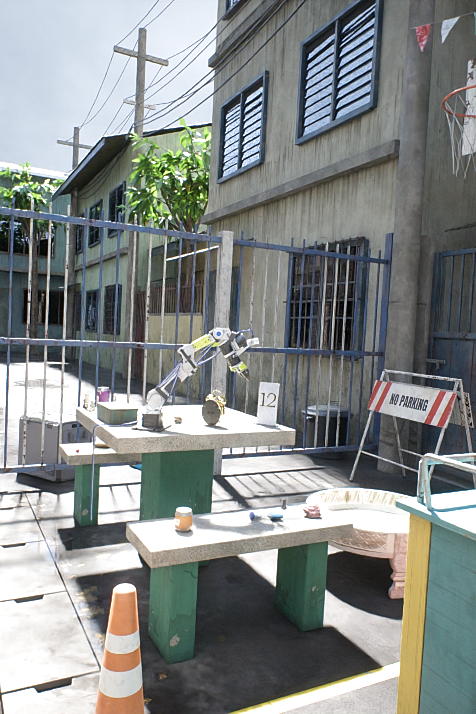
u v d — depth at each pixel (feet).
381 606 8.001
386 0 17.914
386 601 8.161
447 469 15.475
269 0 23.831
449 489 14.560
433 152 17.602
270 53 24.442
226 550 6.437
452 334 15.428
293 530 6.880
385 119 17.829
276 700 5.829
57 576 8.423
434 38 17.304
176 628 6.358
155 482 8.706
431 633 2.538
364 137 18.721
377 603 8.085
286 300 22.455
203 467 8.887
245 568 9.051
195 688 5.961
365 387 18.390
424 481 2.520
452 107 17.842
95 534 10.184
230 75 27.946
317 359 20.815
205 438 7.852
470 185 18.442
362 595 8.313
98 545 9.684
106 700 4.813
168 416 9.205
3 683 5.881
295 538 6.870
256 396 24.855
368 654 6.769
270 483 14.252
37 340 12.597
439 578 2.504
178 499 8.726
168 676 6.143
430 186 17.640
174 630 6.348
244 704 5.745
